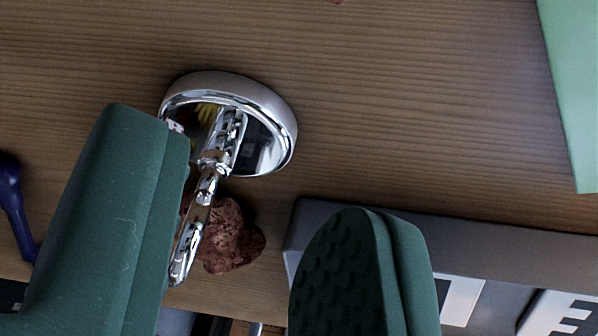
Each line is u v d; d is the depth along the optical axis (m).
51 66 0.318
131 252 0.057
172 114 0.302
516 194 0.328
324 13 0.251
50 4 0.279
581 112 0.253
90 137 0.070
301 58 0.275
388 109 0.292
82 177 0.063
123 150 0.066
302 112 0.307
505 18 0.234
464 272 0.334
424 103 0.283
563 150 0.291
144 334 0.053
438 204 0.352
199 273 0.515
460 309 0.437
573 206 0.326
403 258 0.079
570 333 0.433
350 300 0.079
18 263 0.588
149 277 0.057
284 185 0.369
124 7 0.271
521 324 0.443
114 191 0.061
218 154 0.298
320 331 0.081
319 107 0.301
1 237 0.539
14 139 0.390
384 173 0.337
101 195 0.061
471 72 0.261
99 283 0.053
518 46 0.244
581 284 0.325
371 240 0.080
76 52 0.304
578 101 0.249
